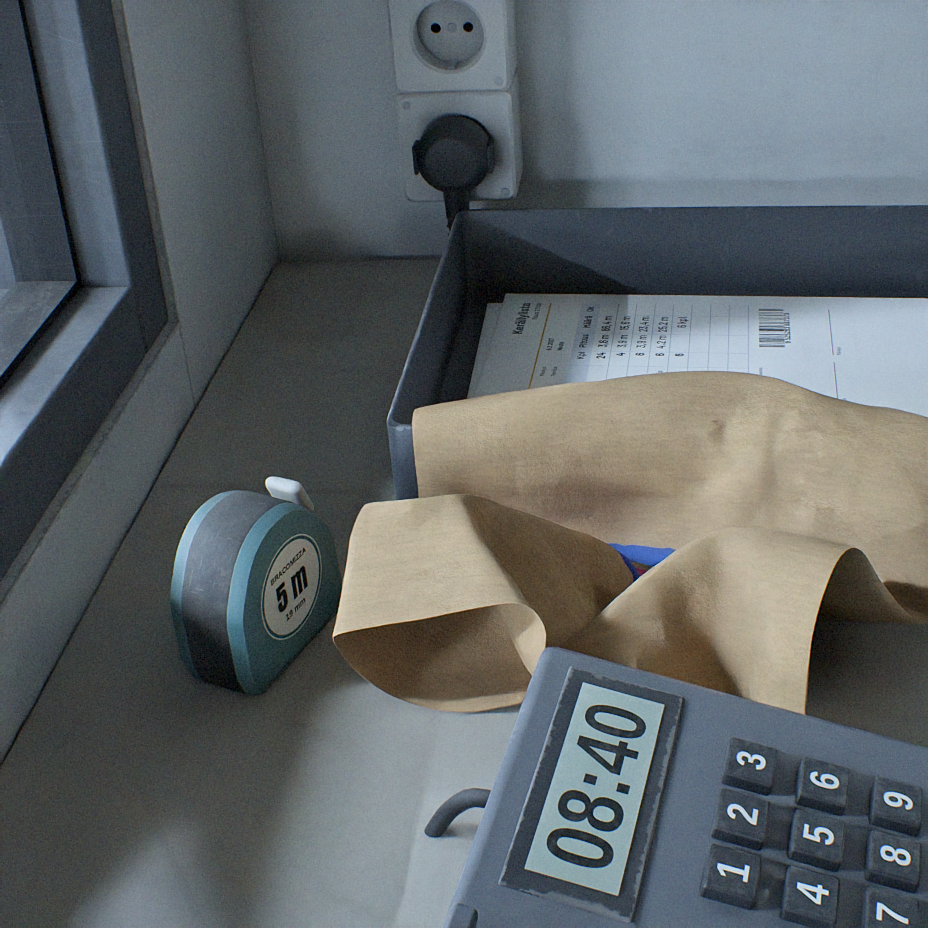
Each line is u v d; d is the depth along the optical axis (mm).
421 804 548
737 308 853
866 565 551
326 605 635
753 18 873
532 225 873
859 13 864
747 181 926
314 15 900
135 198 737
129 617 656
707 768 480
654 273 881
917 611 594
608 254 878
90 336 690
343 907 508
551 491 666
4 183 710
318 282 944
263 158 949
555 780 465
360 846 532
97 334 693
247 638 585
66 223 720
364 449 766
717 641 577
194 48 811
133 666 626
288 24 905
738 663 572
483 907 422
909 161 907
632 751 480
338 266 963
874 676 593
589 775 469
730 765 476
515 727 486
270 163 954
